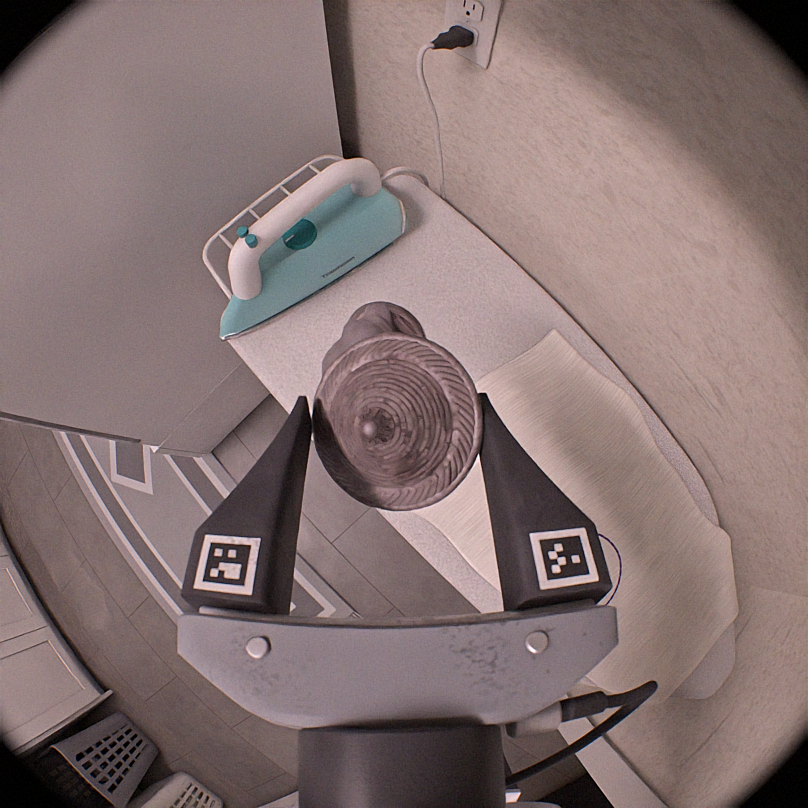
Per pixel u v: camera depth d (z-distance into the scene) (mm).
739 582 658
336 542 1324
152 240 496
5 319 341
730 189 241
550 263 566
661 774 393
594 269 496
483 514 490
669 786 348
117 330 572
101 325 529
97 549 1280
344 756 64
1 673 644
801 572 424
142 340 648
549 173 424
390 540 1330
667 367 504
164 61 269
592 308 562
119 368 644
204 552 109
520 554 113
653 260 395
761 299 290
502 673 82
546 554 110
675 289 396
